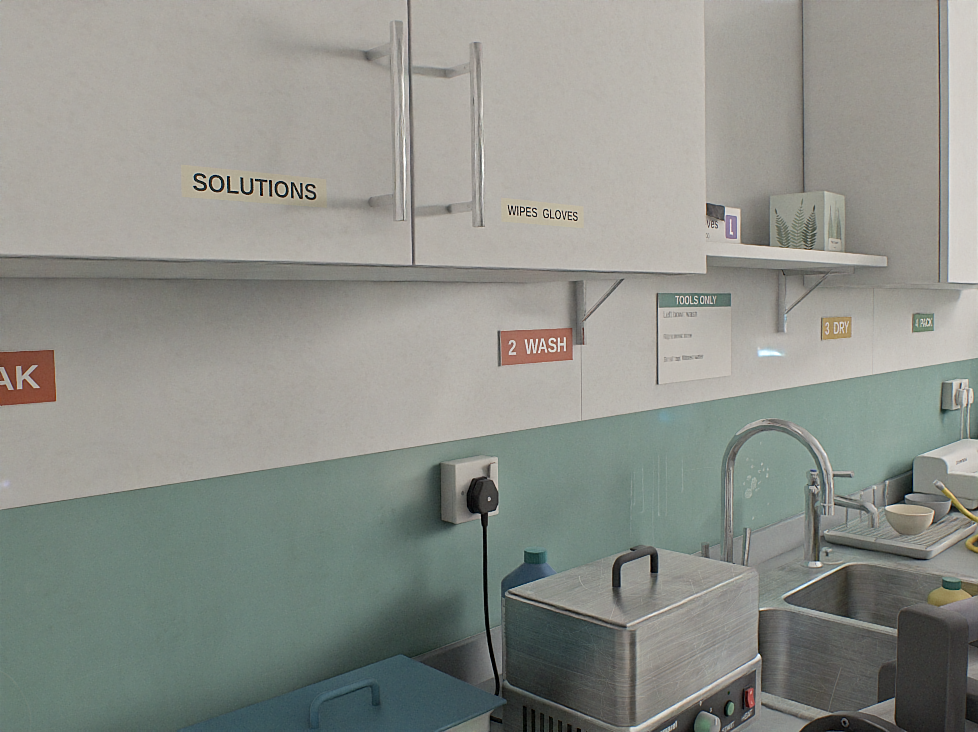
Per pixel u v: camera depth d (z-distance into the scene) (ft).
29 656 2.924
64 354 2.992
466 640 4.325
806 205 5.851
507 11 2.933
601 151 3.302
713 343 5.845
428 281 4.122
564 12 3.133
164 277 3.116
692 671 3.401
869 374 7.677
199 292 3.331
